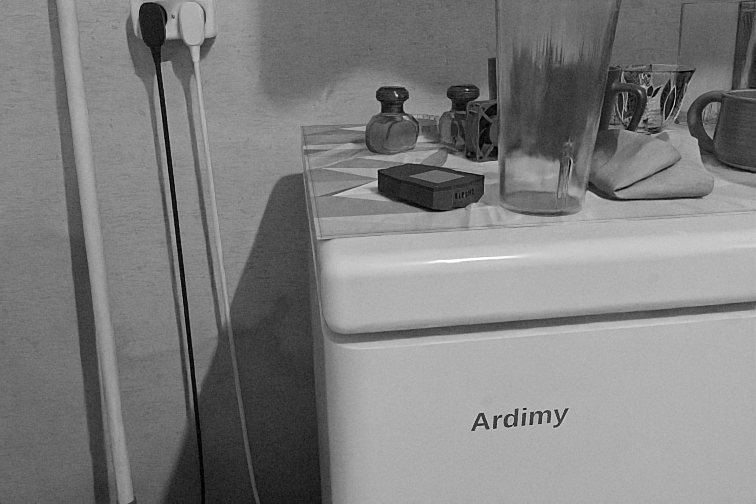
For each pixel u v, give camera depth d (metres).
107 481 1.188
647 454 0.487
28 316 1.053
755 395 0.482
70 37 0.837
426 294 0.406
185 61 0.949
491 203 0.504
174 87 0.960
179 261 0.998
